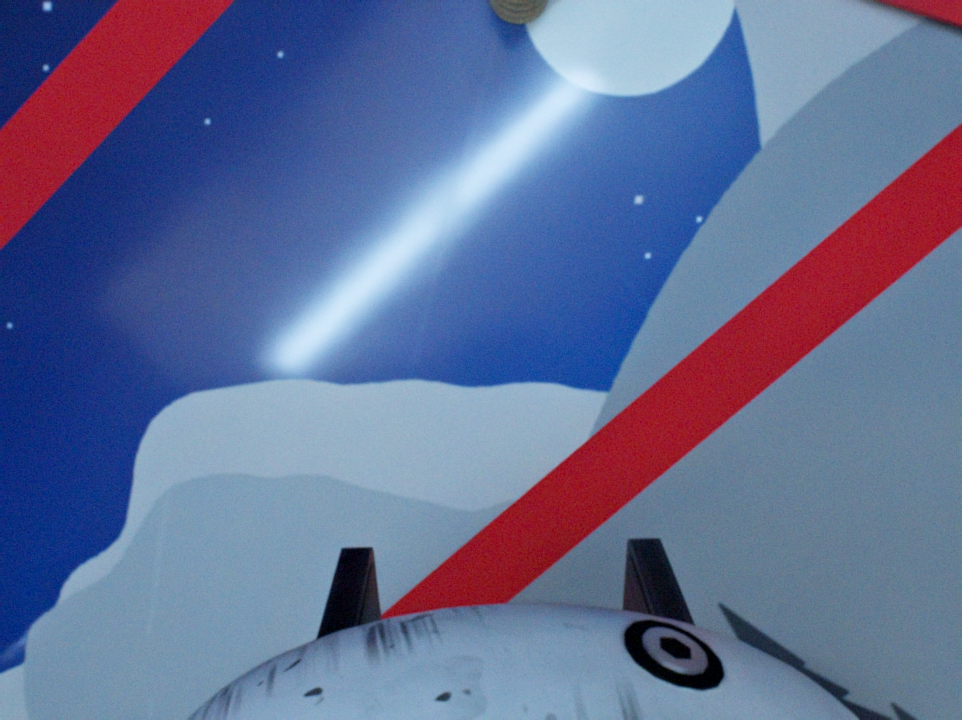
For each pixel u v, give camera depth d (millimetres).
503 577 253
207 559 257
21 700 267
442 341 243
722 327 238
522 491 249
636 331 240
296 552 255
